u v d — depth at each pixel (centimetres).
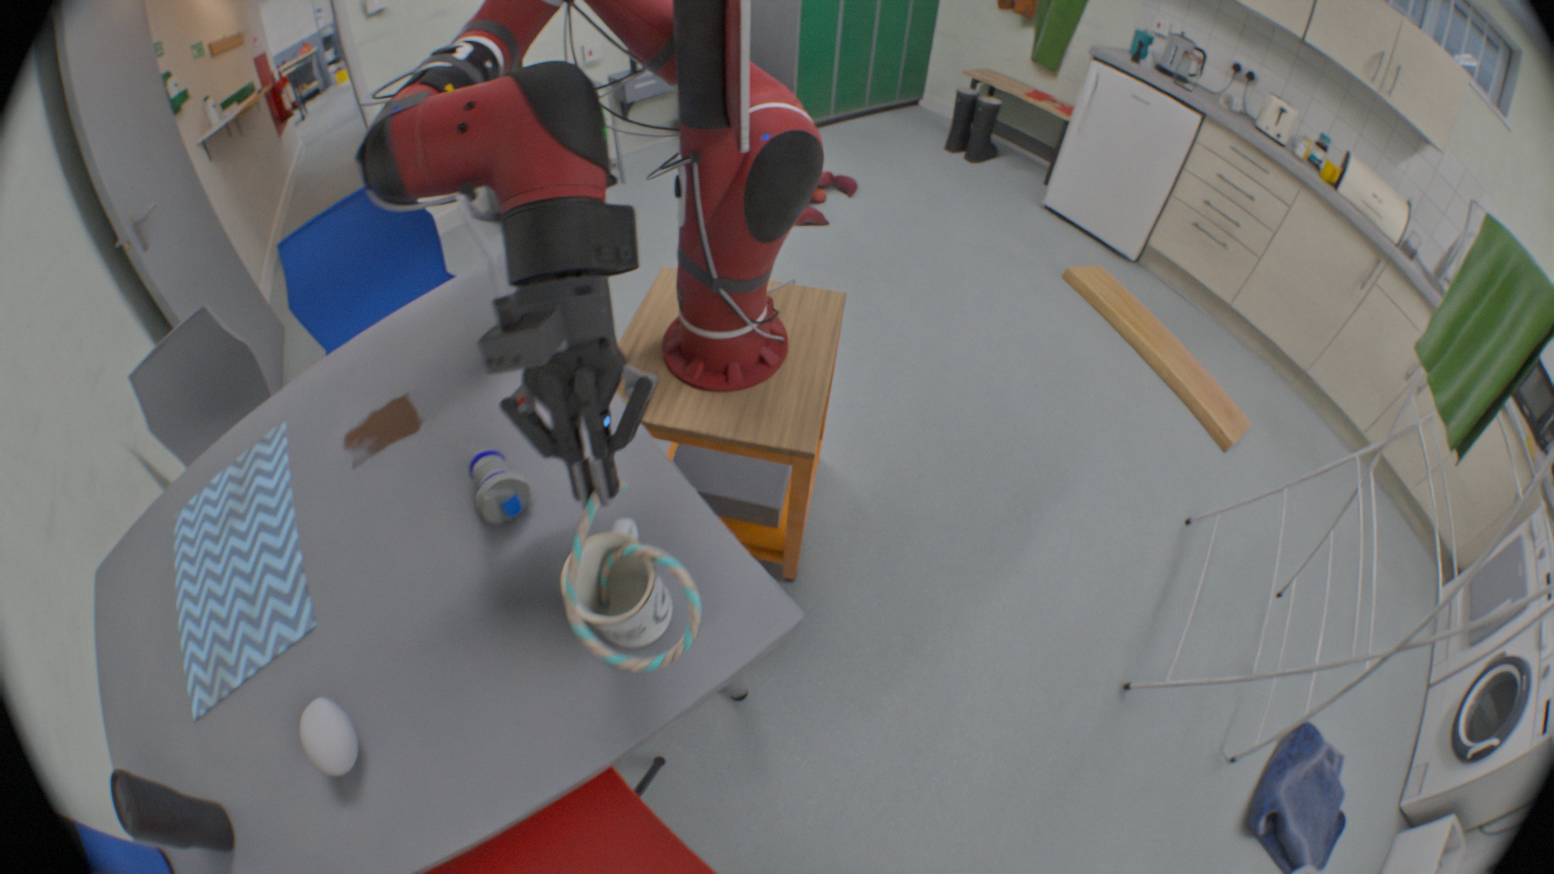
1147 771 87.0
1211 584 117.6
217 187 132.7
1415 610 96.5
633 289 181.5
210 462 47.5
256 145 195.6
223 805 19.6
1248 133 132.4
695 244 65.1
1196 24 153.9
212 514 42.3
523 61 180.9
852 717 100.5
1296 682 93.6
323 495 47.9
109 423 44.8
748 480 108.1
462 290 71.3
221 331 66.7
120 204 43.6
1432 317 42.7
